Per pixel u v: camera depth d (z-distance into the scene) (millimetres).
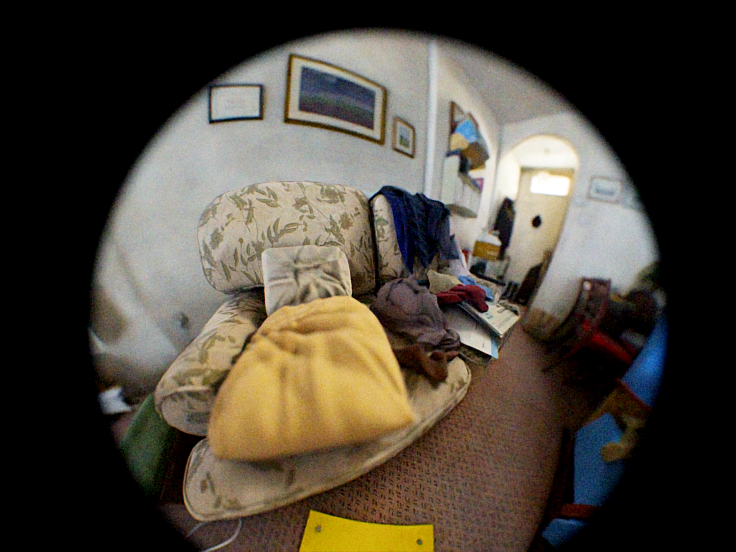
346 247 437
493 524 162
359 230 467
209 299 511
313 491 105
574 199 455
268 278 291
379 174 662
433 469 379
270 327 191
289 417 102
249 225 268
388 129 489
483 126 573
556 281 907
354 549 151
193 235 330
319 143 417
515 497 210
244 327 241
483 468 343
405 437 180
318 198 360
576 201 446
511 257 2076
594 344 368
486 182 1012
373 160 592
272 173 407
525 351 938
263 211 283
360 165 583
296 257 313
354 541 172
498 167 939
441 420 558
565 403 458
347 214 418
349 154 518
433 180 769
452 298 365
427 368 250
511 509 180
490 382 717
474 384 719
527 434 404
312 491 104
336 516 238
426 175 777
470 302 438
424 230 543
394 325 360
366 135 468
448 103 389
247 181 365
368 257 527
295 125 307
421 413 209
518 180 1309
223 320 224
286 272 302
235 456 76
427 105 419
